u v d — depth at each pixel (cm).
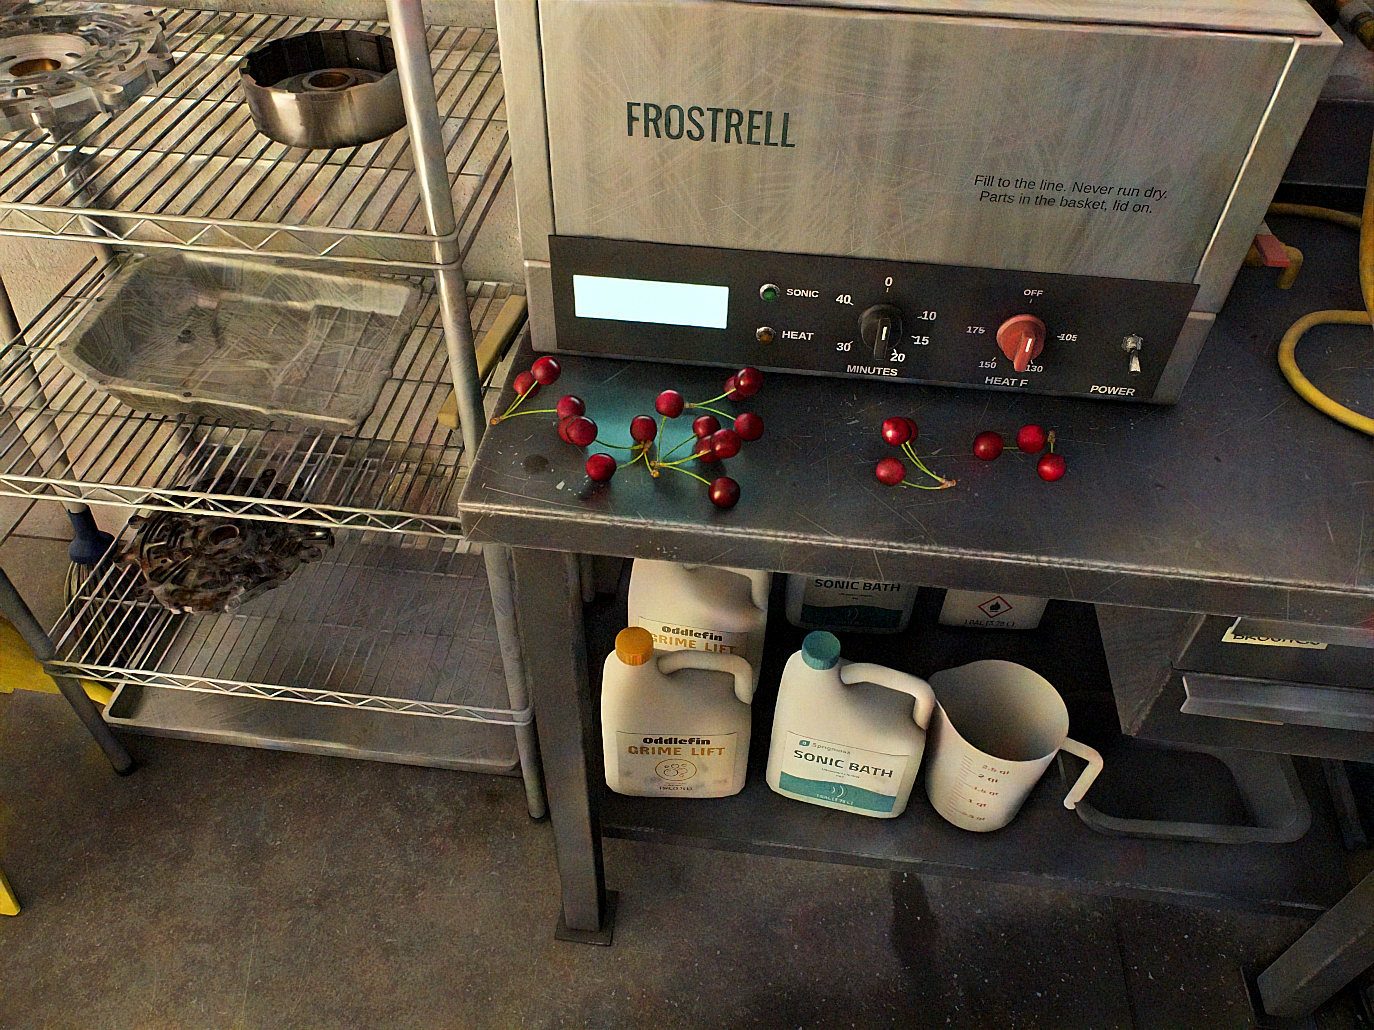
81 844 154.0
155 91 130.3
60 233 90.6
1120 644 102.6
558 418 88.6
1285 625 81.4
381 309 136.3
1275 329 100.0
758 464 84.9
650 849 155.0
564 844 127.5
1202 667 89.8
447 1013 138.0
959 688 132.1
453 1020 137.4
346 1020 137.2
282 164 95.9
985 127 73.9
